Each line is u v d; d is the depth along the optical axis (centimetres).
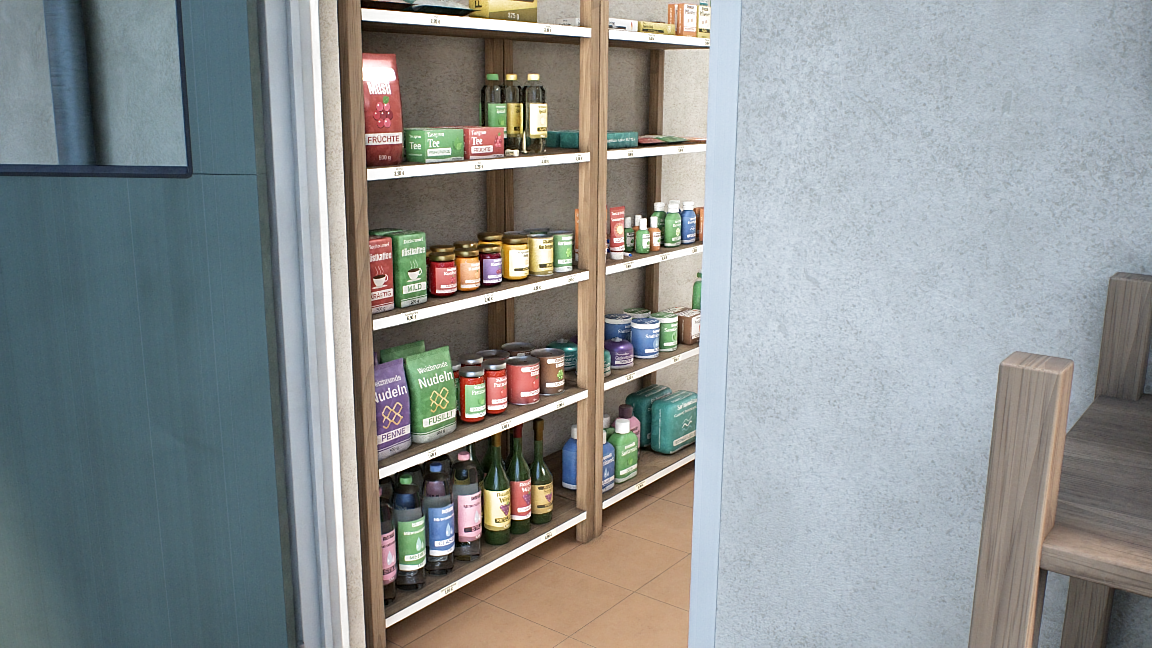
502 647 250.9
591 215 287.1
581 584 283.5
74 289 187.7
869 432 121.4
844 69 115.4
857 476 123.4
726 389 132.7
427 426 250.4
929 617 120.7
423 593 255.3
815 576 129.4
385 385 239.3
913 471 118.8
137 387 190.6
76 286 187.5
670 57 382.7
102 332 189.0
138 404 191.4
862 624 126.4
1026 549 66.7
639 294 388.7
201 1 172.5
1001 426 66.3
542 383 290.8
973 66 106.7
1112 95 99.1
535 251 278.7
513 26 249.4
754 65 122.2
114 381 191.0
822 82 117.3
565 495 318.1
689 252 334.1
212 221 181.2
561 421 359.4
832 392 123.5
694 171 408.8
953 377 113.9
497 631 258.3
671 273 405.6
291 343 192.2
